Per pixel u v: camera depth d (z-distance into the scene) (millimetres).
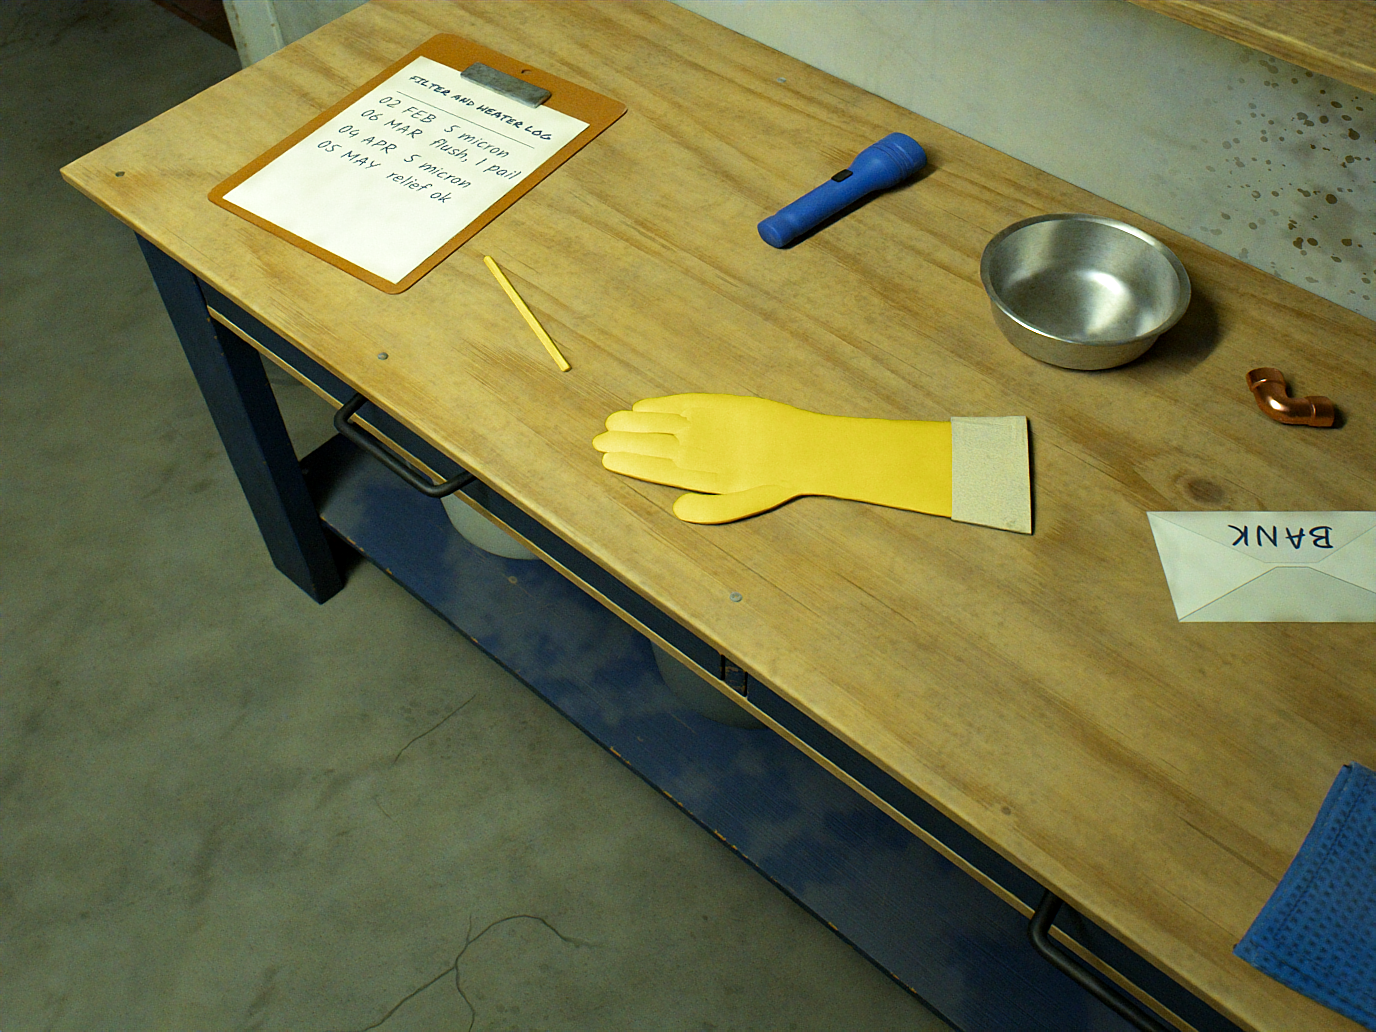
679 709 1707
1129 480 1175
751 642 1088
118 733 1913
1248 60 1217
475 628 1796
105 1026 1657
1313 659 1056
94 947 1720
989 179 1436
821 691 1057
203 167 1507
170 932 1728
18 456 2251
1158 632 1077
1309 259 1295
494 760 1862
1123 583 1108
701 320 1321
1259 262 1334
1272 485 1165
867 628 1091
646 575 1133
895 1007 1631
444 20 1671
